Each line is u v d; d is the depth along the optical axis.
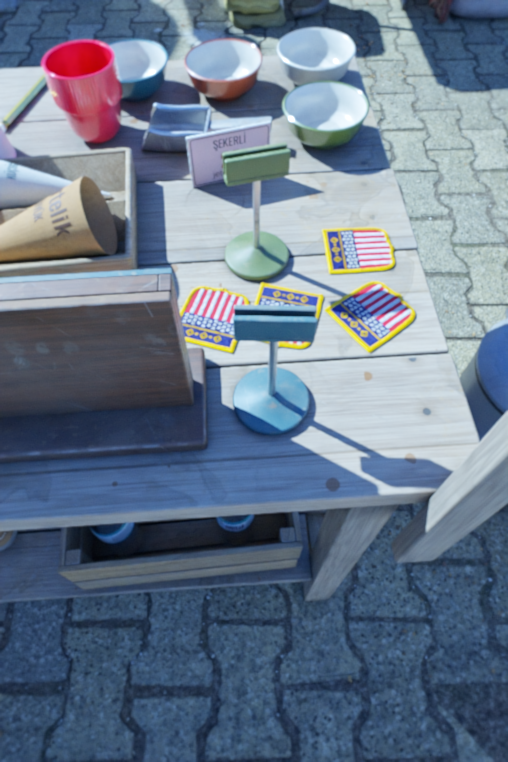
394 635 1.021
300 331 0.350
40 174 0.550
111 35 2.224
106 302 0.316
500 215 1.621
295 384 0.449
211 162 0.574
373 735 0.938
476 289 1.469
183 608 1.053
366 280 0.520
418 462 0.420
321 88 0.634
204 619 1.044
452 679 0.981
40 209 0.485
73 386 0.393
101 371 0.378
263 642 1.019
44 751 0.937
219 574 0.879
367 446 0.428
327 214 0.569
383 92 1.973
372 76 2.035
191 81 0.663
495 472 0.309
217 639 1.023
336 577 0.852
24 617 1.049
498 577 1.073
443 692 0.972
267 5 2.144
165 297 0.317
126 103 0.684
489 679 0.980
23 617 1.049
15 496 0.411
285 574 0.892
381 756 0.923
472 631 1.022
